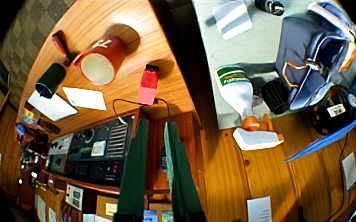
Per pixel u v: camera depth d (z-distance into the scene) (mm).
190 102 440
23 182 806
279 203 353
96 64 232
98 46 177
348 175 203
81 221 544
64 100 361
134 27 211
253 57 271
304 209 283
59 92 328
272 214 342
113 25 197
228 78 267
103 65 250
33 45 542
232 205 427
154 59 286
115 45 205
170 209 486
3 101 618
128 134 402
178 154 94
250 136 198
